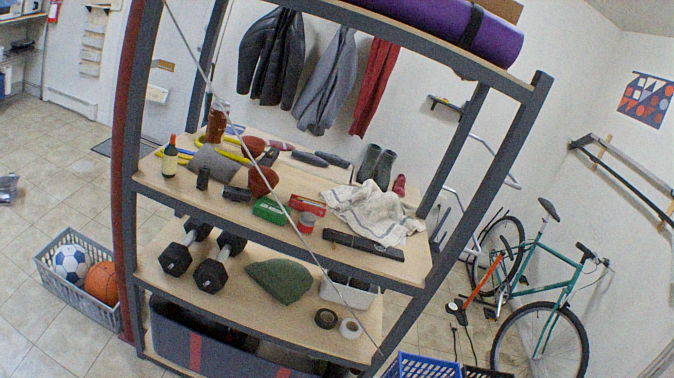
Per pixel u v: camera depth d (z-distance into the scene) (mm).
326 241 897
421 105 2462
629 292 1437
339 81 2334
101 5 2106
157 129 2709
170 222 1254
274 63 2234
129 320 1186
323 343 1051
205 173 857
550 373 1788
